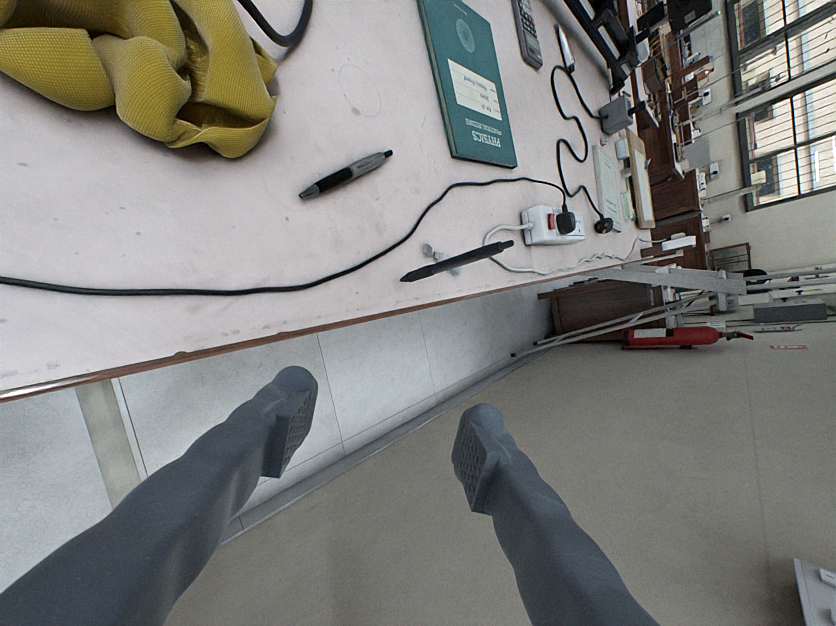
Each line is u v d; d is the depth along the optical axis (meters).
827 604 0.401
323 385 1.163
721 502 0.641
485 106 0.453
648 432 0.952
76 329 0.166
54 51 0.148
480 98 0.445
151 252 0.190
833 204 3.715
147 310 0.187
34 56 0.146
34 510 0.679
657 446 0.873
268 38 0.250
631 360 1.677
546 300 2.571
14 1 0.143
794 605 0.440
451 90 0.398
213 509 0.061
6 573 0.648
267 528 0.865
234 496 0.074
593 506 0.701
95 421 0.746
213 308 0.211
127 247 0.183
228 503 0.069
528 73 0.595
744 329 1.819
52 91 0.155
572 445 0.967
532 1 0.635
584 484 0.779
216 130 0.200
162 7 0.166
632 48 0.881
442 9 0.397
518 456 0.108
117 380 0.783
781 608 0.440
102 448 0.751
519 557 0.078
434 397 1.570
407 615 0.540
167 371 0.852
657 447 0.868
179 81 0.177
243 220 0.228
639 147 1.213
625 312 2.041
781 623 0.423
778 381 1.106
